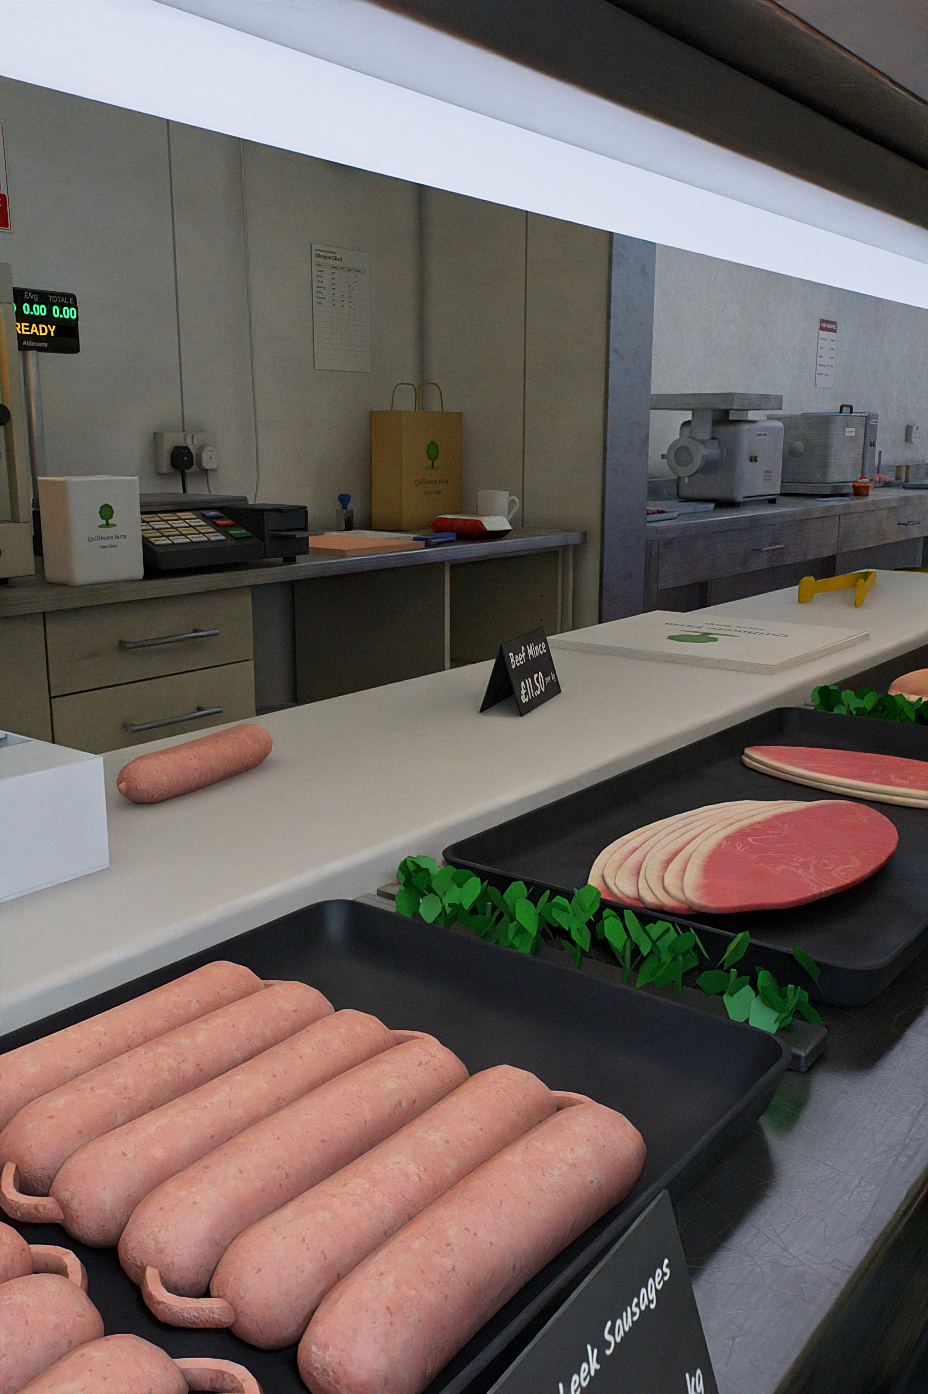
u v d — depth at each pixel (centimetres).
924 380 671.8
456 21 29.0
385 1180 28.6
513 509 307.3
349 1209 27.7
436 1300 25.2
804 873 52.0
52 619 194.5
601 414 305.1
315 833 57.2
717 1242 30.8
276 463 299.2
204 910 48.0
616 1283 23.0
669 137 39.1
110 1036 35.7
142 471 268.1
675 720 80.0
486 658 332.8
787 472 483.0
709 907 48.2
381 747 72.9
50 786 49.8
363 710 82.6
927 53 38.0
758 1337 27.6
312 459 308.7
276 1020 37.0
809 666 98.6
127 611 205.8
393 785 65.1
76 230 247.7
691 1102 36.6
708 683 91.8
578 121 37.1
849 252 57.0
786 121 43.4
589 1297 22.3
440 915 48.4
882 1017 42.6
